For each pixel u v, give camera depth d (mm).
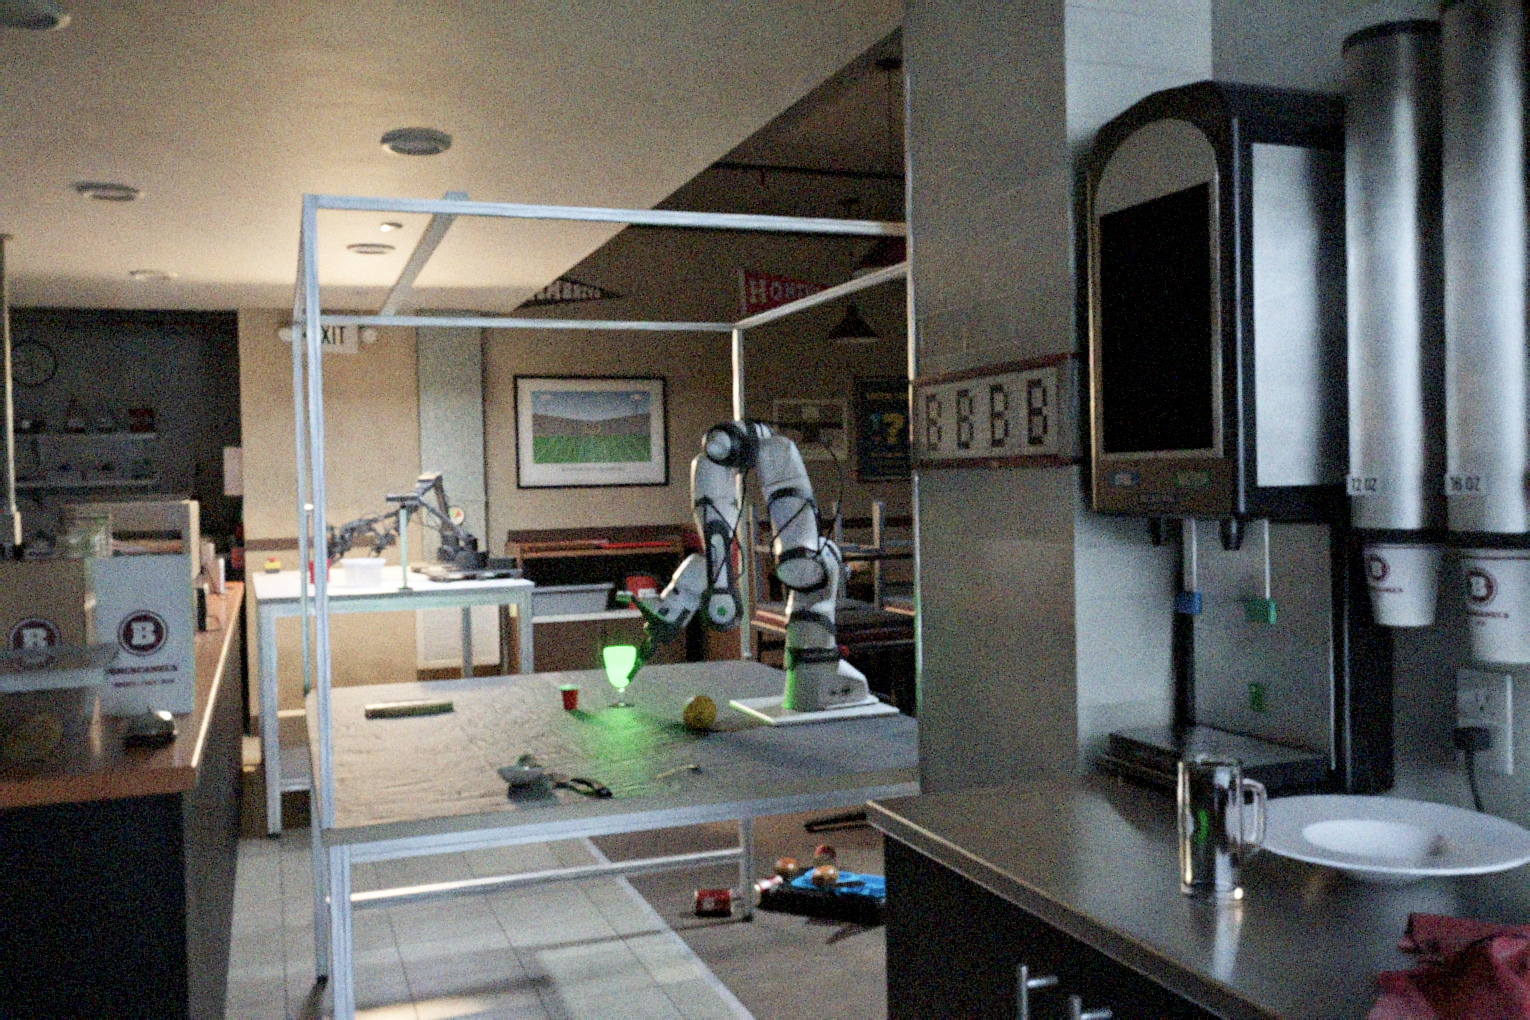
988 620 2129
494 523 7632
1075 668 1902
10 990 2003
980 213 2116
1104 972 1289
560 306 7754
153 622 2553
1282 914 1265
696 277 8043
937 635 2293
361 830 2149
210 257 5605
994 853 1490
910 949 1685
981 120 2105
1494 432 1347
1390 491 1474
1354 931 1214
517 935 3936
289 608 5107
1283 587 1715
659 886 4380
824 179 7106
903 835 1646
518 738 2858
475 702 3346
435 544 7409
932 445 2283
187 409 9717
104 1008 2048
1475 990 993
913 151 2326
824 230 2420
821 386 8338
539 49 3021
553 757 2651
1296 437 1592
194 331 9728
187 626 2572
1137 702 1935
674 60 3123
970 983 1541
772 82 3314
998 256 2068
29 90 3238
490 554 7625
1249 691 1769
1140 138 1713
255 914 4186
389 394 7421
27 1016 2012
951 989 1585
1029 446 1993
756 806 2401
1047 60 1925
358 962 3741
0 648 2448
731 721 3002
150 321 9625
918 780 2370
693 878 4460
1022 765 2044
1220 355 1584
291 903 4289
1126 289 1749
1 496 9302
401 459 7447
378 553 5980
